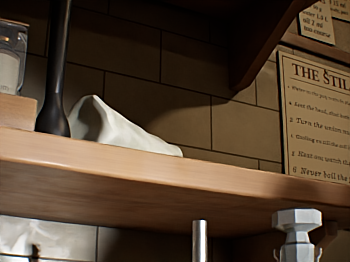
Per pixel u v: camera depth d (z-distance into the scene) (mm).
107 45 713
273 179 498
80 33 699
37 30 671
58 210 556
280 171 798
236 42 793
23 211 567
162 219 591
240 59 778
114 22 728
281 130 820
